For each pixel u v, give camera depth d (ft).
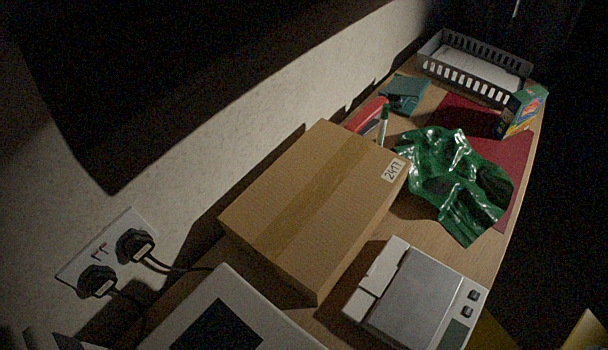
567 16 2.459
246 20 0.373
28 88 0.670
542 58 2.982
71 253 1.048
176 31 0.374
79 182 0.964
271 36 0.359
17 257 0.830
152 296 1.638
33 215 0.843
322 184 1.683
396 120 2.402
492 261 1.599
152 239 1.348
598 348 1.341
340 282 1.617
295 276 1.363
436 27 3.556
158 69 0.310
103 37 0.405
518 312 3.392
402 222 1.824
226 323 1.079
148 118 0.279
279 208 1.603
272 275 1.666
